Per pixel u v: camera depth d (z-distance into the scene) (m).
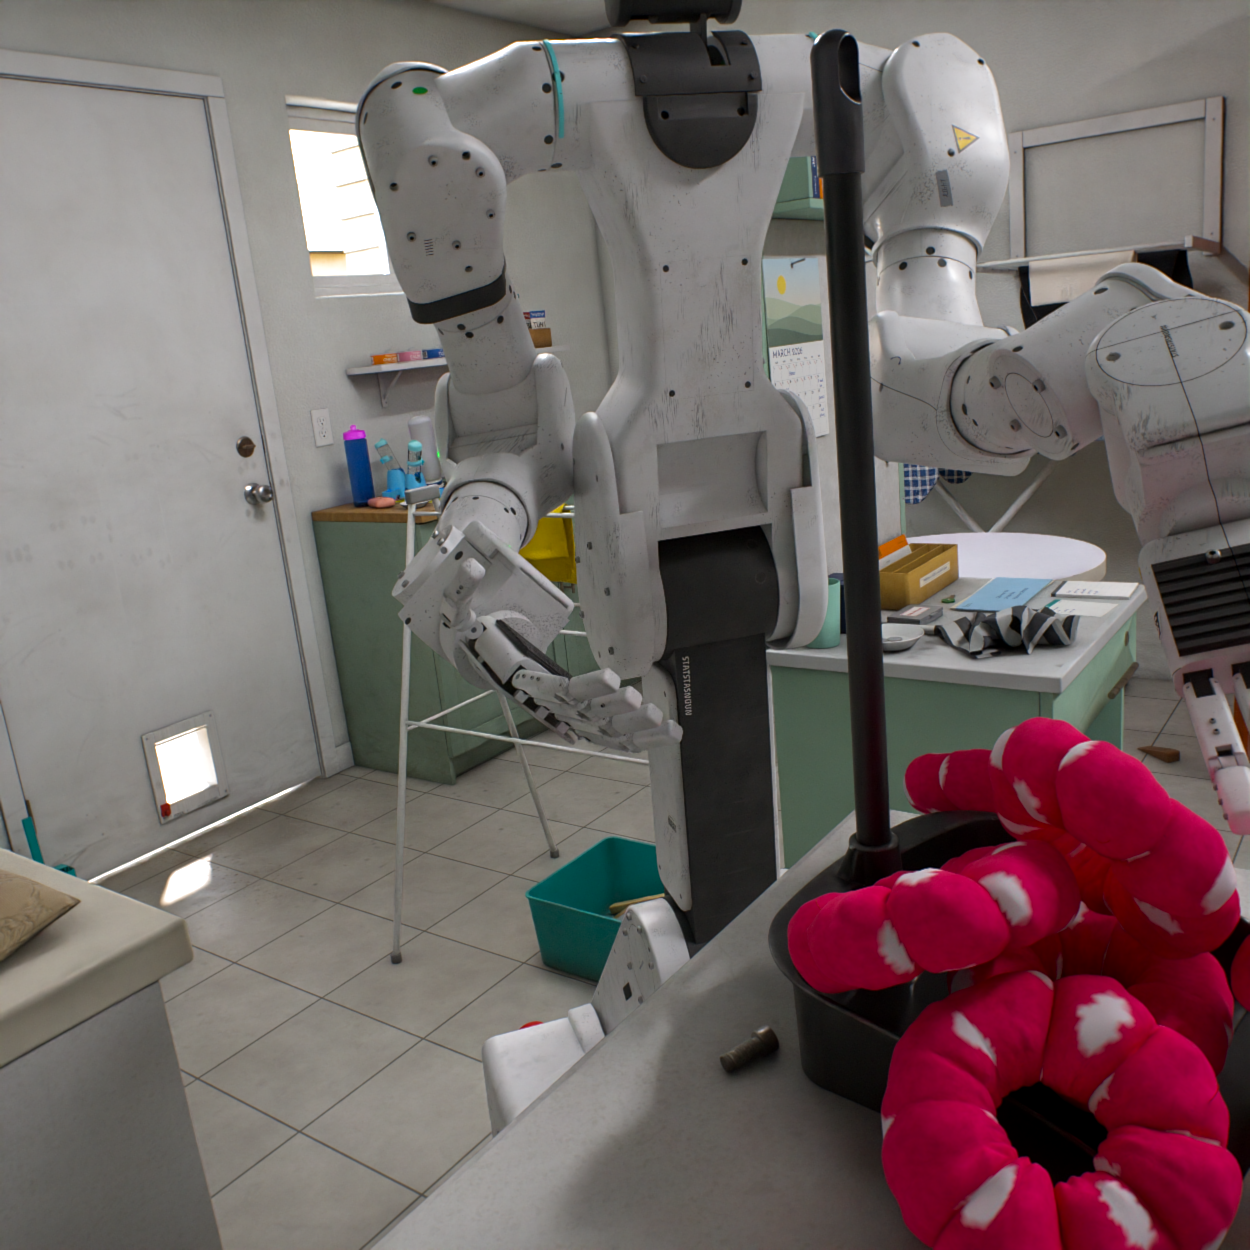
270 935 2.668
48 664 2.897
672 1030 0.514
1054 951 0.478
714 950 0.577
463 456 1.095
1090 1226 0.335
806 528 1.084
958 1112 0.363
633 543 1.037
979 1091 0.372
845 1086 0.454
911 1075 0.376
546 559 2.329
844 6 3.786
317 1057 2.177
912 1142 0.361
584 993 2.302
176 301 3.117
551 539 2.313
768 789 1.175
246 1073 2.148
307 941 2.623
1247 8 3.141
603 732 0.695
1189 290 0.618
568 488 1.117
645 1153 0.438
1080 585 2.050
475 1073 2.081
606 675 0.642
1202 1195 0.334
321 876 2.951
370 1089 2.065
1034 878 0.393
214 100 3.150
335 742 3.681
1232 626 0.492
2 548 2.783
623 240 0.990
